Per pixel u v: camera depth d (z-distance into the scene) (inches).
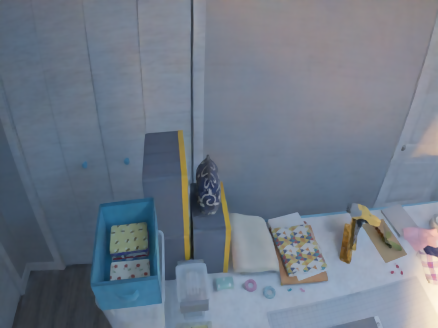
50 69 56.26
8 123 59.74
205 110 68.89
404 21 60.68
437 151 93.36
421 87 72.13
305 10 57.80
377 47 64.51
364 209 55.62
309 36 61.47
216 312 47.58
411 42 64.23
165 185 38.82
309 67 66.03
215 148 75.55
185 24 56.87
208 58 61.59
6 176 68.36
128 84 62.29
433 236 60.82
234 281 51.89
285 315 47.49
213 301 48.95
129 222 40.78
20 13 47.63
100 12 52.01
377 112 76.16
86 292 87.29
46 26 50.80
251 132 74.43
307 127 76.01
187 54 60.76
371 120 77.51
